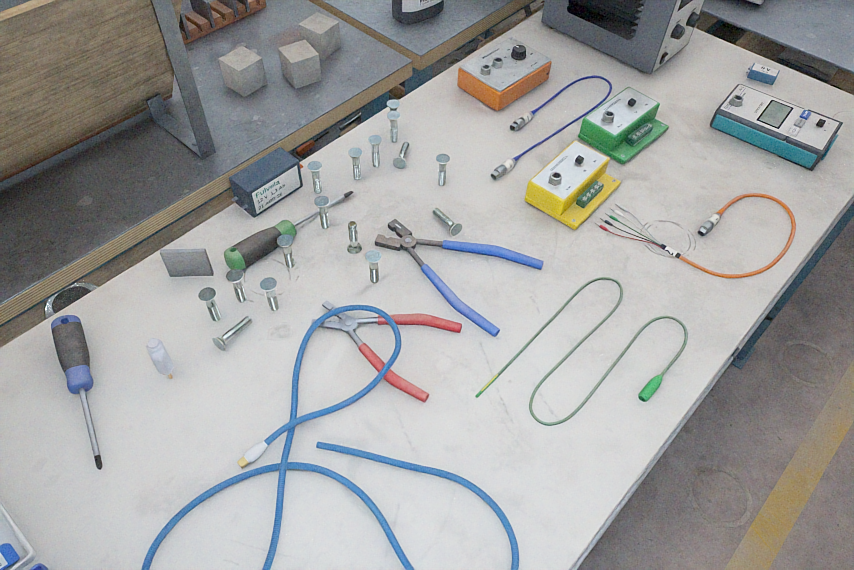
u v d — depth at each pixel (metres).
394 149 1.052
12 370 0.790
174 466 0.722
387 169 1.023
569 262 0.916
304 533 0.682
